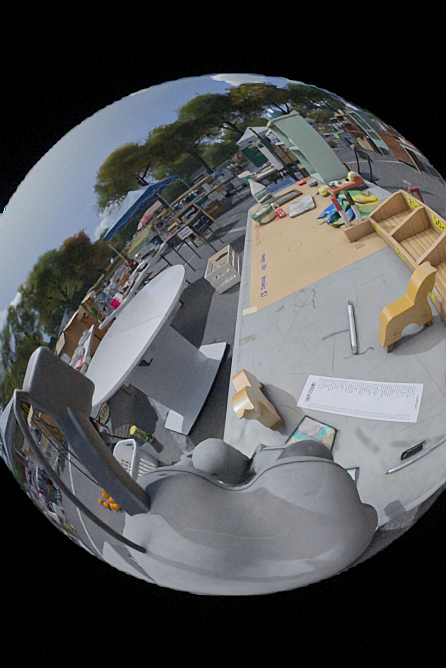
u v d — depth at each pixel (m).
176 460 1.557
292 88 10.673
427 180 1.335
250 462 0.134
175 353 1.788
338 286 0.541
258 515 0.051
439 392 0.233
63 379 0.055
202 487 0.062
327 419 0.366
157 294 1.486
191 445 1.572
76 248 26.756
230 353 1.958
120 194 25.063
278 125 0.779
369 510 0.055
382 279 0.454
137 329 1.311
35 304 23.787
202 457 0.118
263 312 0.674
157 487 0.059
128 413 2.467
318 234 0.747
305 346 0.502
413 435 0.233
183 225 3.440
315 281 0.609
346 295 0.507
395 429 0.266
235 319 2.223
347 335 0.444
